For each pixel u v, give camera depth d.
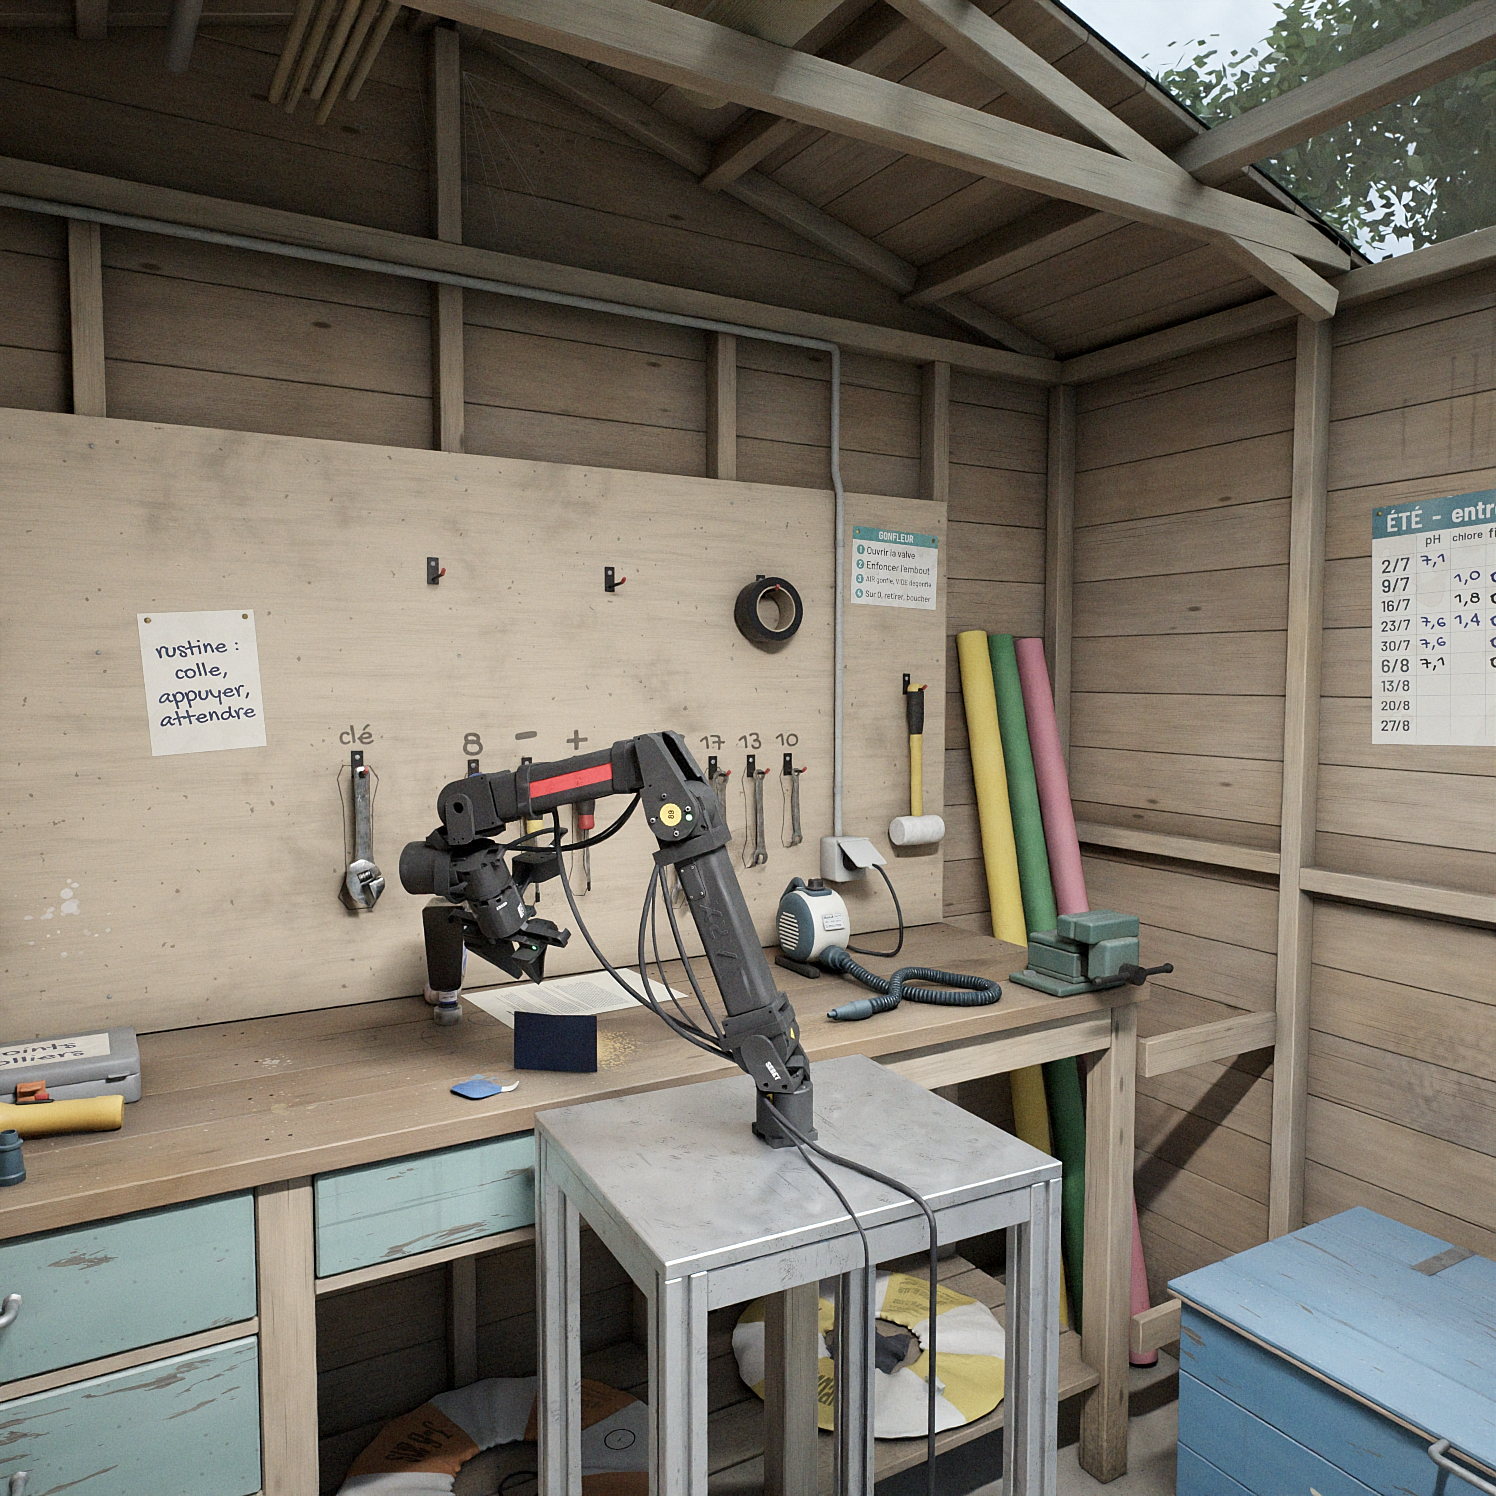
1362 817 1.981
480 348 1.885
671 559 2.010
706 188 2.071
